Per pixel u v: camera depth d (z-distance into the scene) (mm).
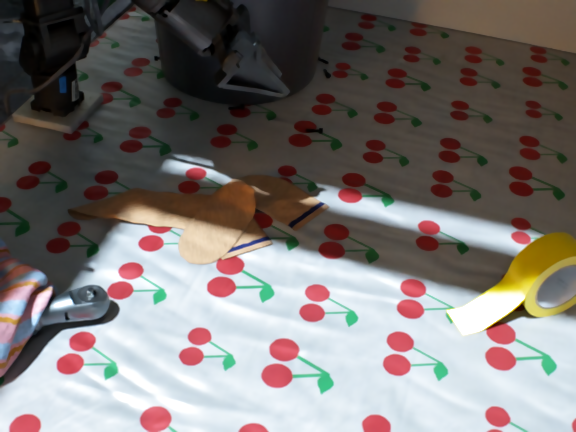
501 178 989
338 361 745
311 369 736
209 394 708
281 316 787
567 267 808
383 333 775
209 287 814
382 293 819
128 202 907
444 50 1256
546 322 796
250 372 730
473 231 905
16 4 3332
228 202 917
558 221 927
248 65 775
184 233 873
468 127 1079
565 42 1271
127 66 1167
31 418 676
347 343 763
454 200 949
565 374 743
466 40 1289
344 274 839
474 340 773
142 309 785
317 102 1110
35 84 1009
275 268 841
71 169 961
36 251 843
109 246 855
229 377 724
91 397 698
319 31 1094
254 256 854
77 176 950
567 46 1274
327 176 974
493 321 780
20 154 981
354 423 690
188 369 729
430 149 1032
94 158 981
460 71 1204
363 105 1110
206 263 840
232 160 991
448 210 933
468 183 977
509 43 1290
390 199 944
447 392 721
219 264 842
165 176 958
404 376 734
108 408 689
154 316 778
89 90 1108
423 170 994
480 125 1085
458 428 690
